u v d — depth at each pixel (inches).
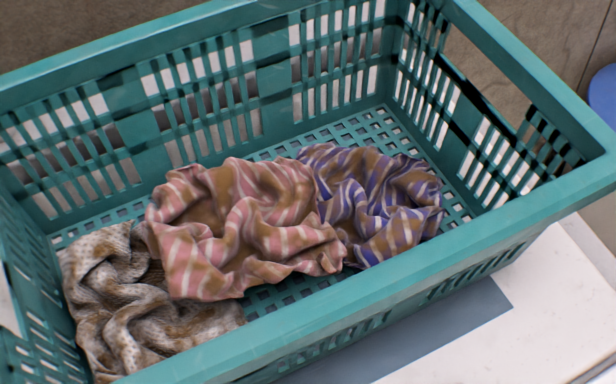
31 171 18.54
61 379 15.07
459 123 19.97
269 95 20.97
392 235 18.13
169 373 11.69
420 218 18.42
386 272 12.93
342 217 19.71
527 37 38.96
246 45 24.25
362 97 22.97
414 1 20.08
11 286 15.07
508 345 18.08
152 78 23.28
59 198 21.43
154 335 17.51
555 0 37.37
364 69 22.13
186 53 18.50
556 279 19.33
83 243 17.95
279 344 12.15
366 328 17.56
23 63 23.96
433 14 19.43
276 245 17.05
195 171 19.03
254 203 17.77
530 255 19.87
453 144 20.60
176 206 18.05
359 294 12.64
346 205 19.67
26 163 18.28
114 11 24.30
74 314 17.94
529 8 36.77
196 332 17.55
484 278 19.36
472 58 37.92
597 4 39.85
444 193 21.27
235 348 11.99
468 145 19.90
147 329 17.74
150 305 17.45
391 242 18.09
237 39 19.00
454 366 17.75
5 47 23.02
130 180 21.85
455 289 18.75
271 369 16.17
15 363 12.84
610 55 45.88
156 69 18.38
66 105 17.72
